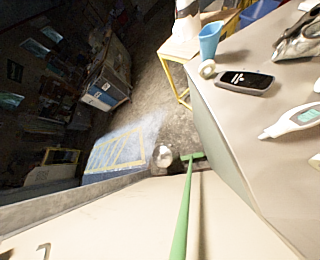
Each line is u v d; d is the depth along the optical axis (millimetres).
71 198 418
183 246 102
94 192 523
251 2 834
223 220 188
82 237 207
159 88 1627
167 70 749
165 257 135
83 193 471
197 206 267
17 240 218
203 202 283
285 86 176
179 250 96
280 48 184
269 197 146
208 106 259
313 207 118
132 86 2173
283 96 173
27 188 1508
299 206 126
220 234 156
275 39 209
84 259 149
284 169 146
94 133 2571
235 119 212
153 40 2413
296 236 102
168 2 2806
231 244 133
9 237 231
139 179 951
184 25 415
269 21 228
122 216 285
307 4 181
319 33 139
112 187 643
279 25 212
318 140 133
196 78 307
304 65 167
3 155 2974
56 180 2038
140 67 2283
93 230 230
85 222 275
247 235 141
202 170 810
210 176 570
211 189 369
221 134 230
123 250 159
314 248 86
